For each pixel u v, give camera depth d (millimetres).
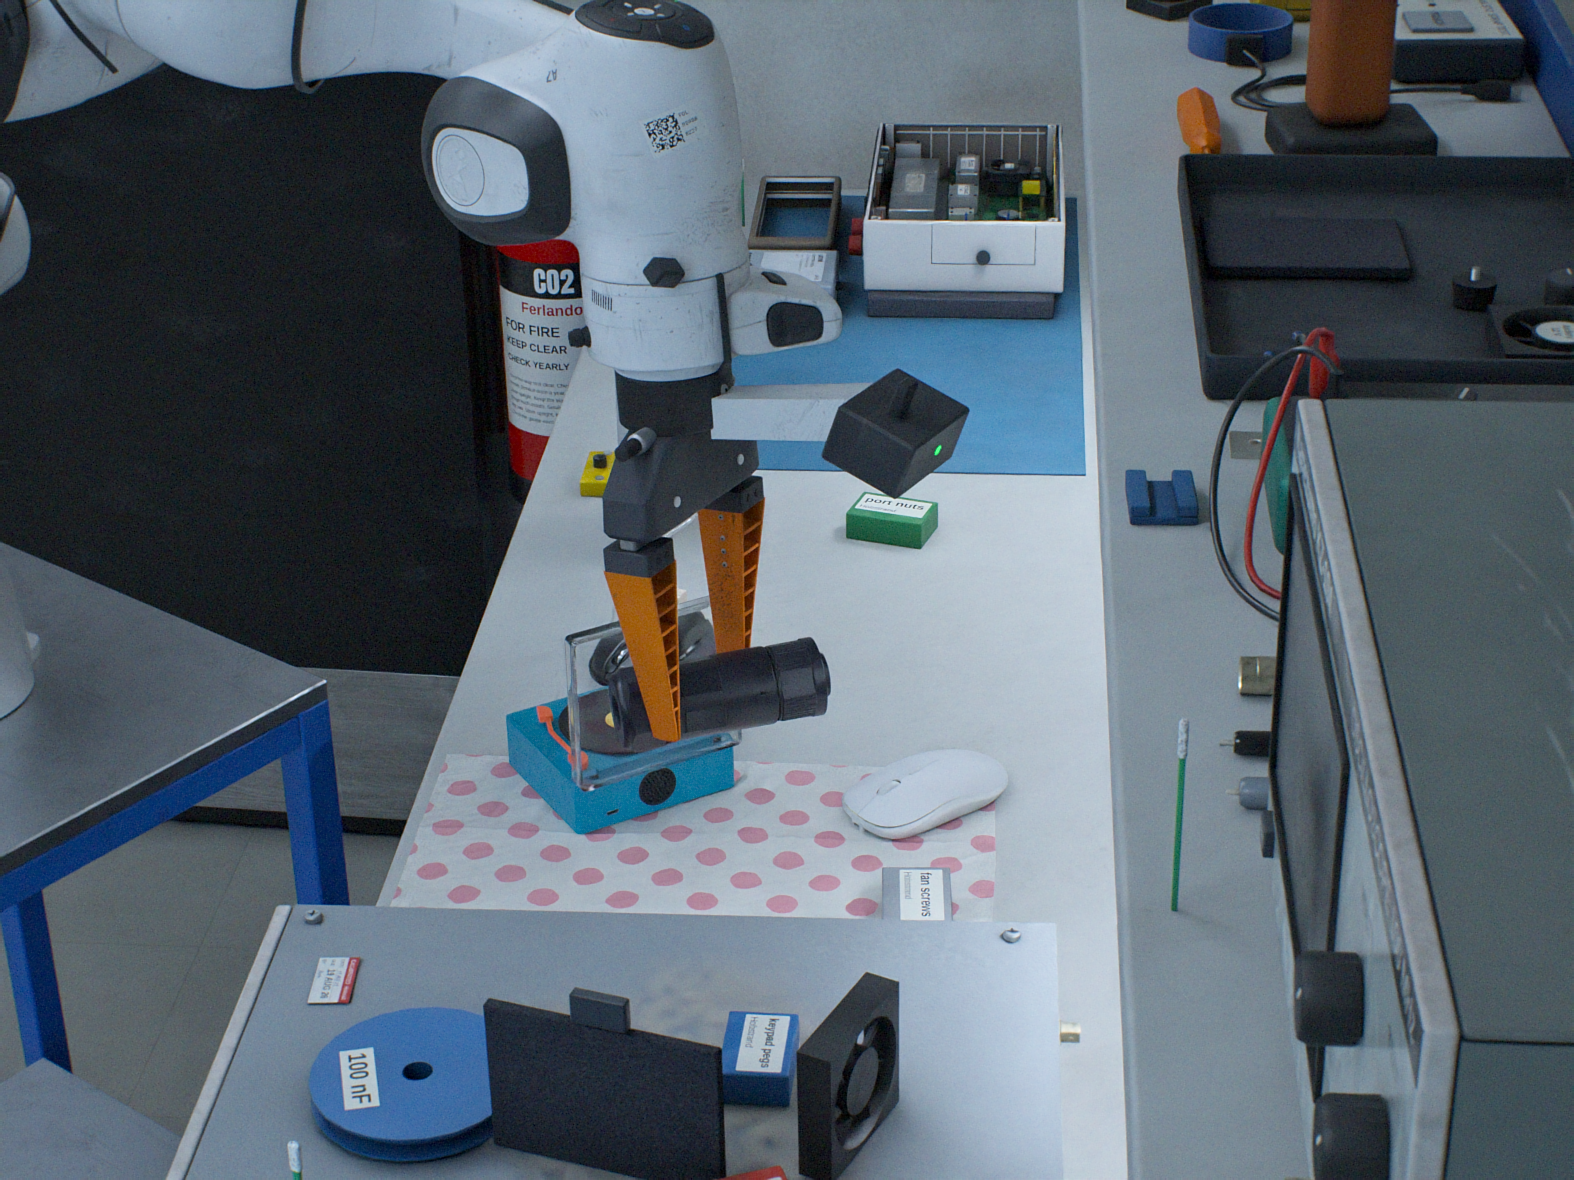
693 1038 1208
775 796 1854
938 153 2822
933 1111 1161
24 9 1623
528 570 2153
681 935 1277
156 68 1757
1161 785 982
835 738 1921
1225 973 883
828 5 3006
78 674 2115
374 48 1595
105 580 3277
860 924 1282
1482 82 1643
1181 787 891
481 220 1452
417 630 3244
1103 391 1286
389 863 3339
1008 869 1774
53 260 3095
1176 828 898
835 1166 1117
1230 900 918
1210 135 1550
